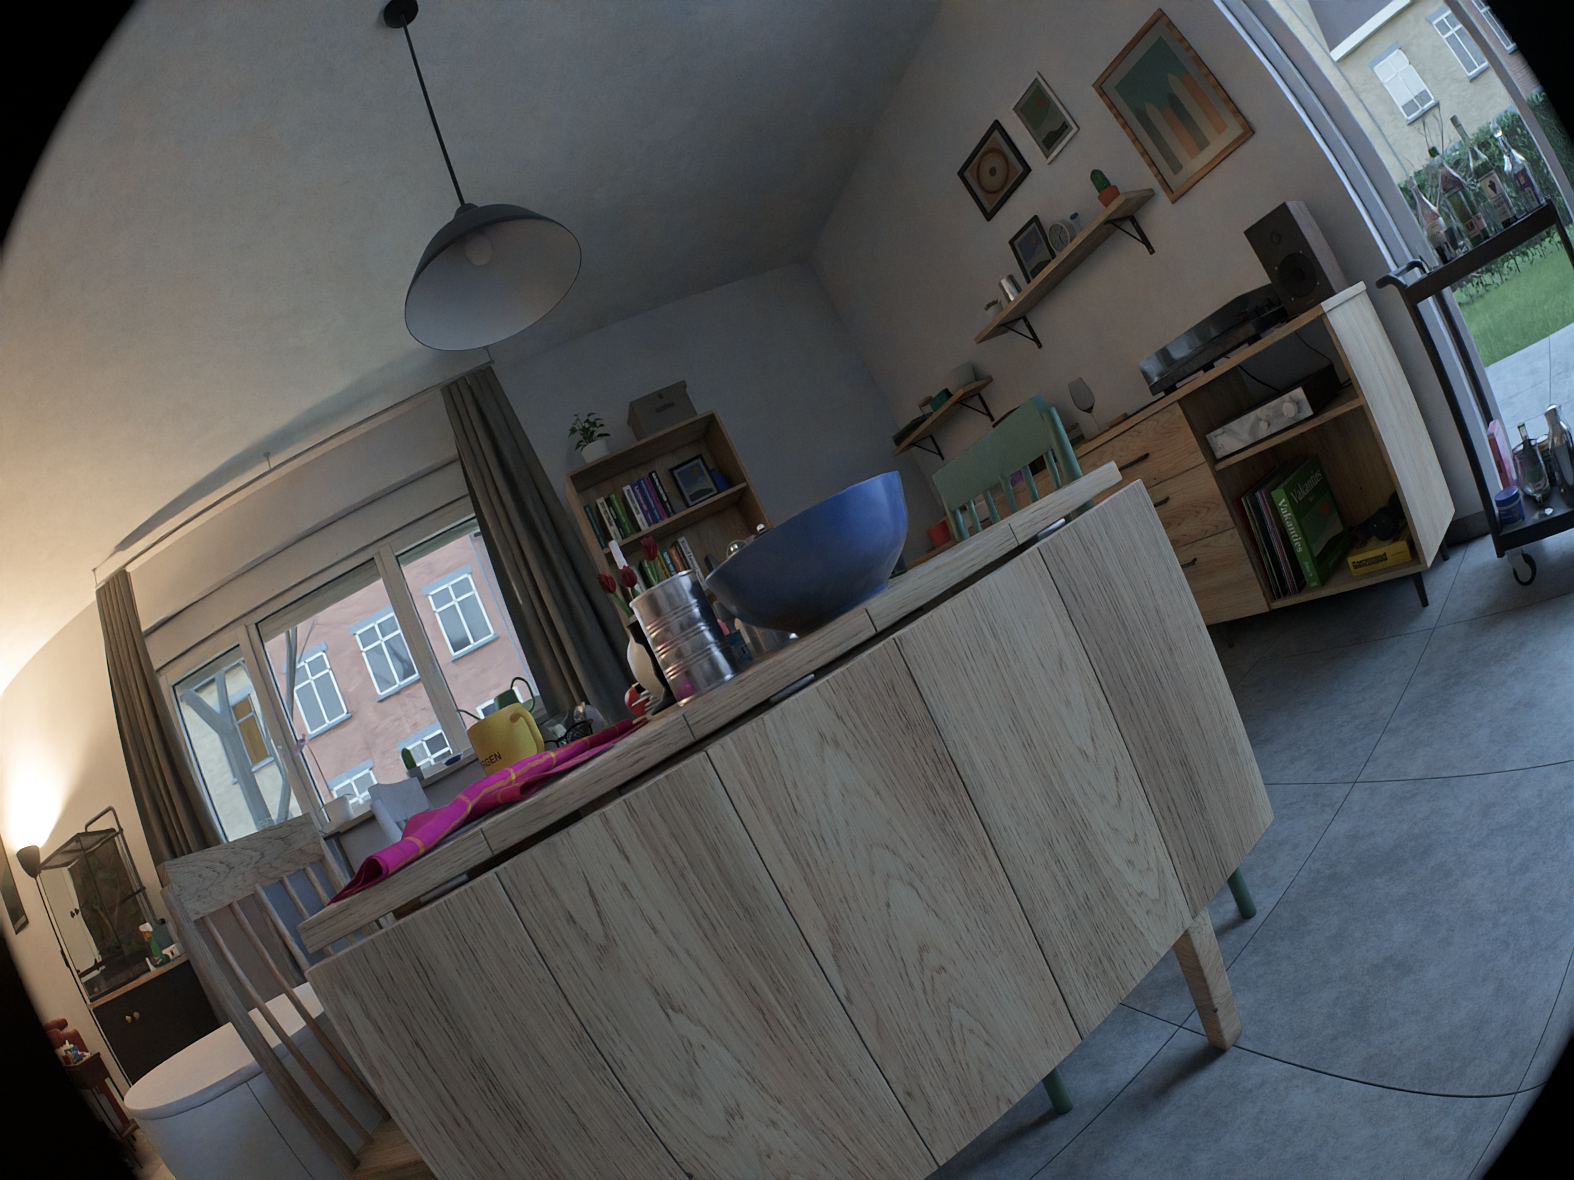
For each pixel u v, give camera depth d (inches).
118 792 87.52
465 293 51.35
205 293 62.98
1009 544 24.34
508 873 16.49
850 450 150.97
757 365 147.79
